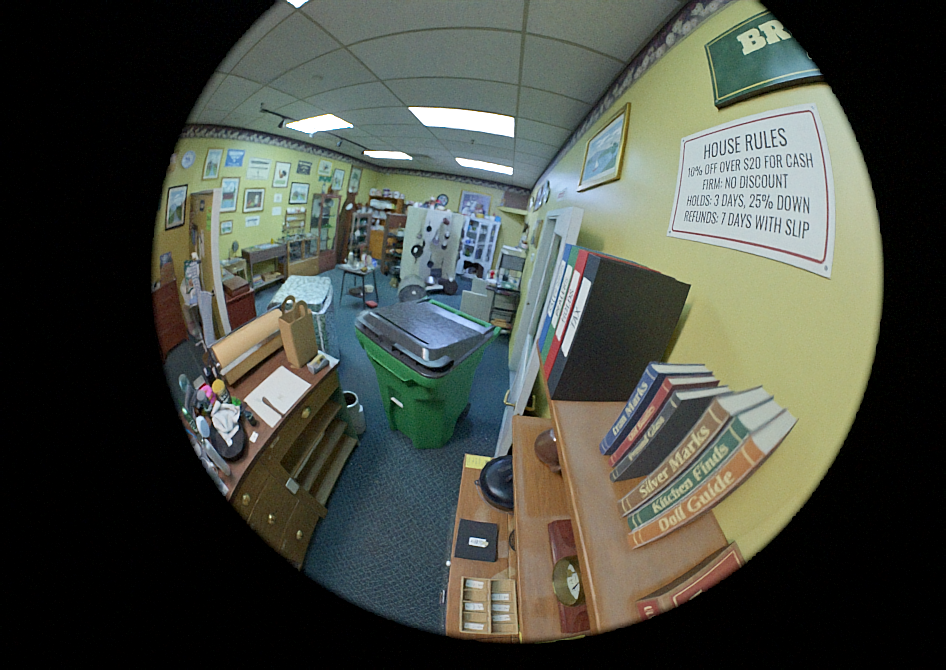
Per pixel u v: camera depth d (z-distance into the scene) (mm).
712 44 194
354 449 1177
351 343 2472
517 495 432
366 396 1794
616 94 936
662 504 129
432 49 884
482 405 2223
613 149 937
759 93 145
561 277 557
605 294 368
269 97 740
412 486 1090
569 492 220
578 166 1585
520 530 319
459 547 358
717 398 142
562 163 2271
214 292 675
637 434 243
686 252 442
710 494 81
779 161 161
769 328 193
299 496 356
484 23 656
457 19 612
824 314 85
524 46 838
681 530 108
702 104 342
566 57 879
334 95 1281
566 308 468
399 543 565
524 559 228
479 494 576
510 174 4992
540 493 446
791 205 154
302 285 1633
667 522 99
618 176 856
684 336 399
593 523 161
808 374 91
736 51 133
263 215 2247
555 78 1134
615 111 952
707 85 299
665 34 390
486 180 6439
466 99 1649
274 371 686
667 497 130
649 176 634
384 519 711
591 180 1214
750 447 74
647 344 401
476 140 2886
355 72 988
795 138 104
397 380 1266
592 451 297
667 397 224
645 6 310
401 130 2627
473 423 1943
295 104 1163
